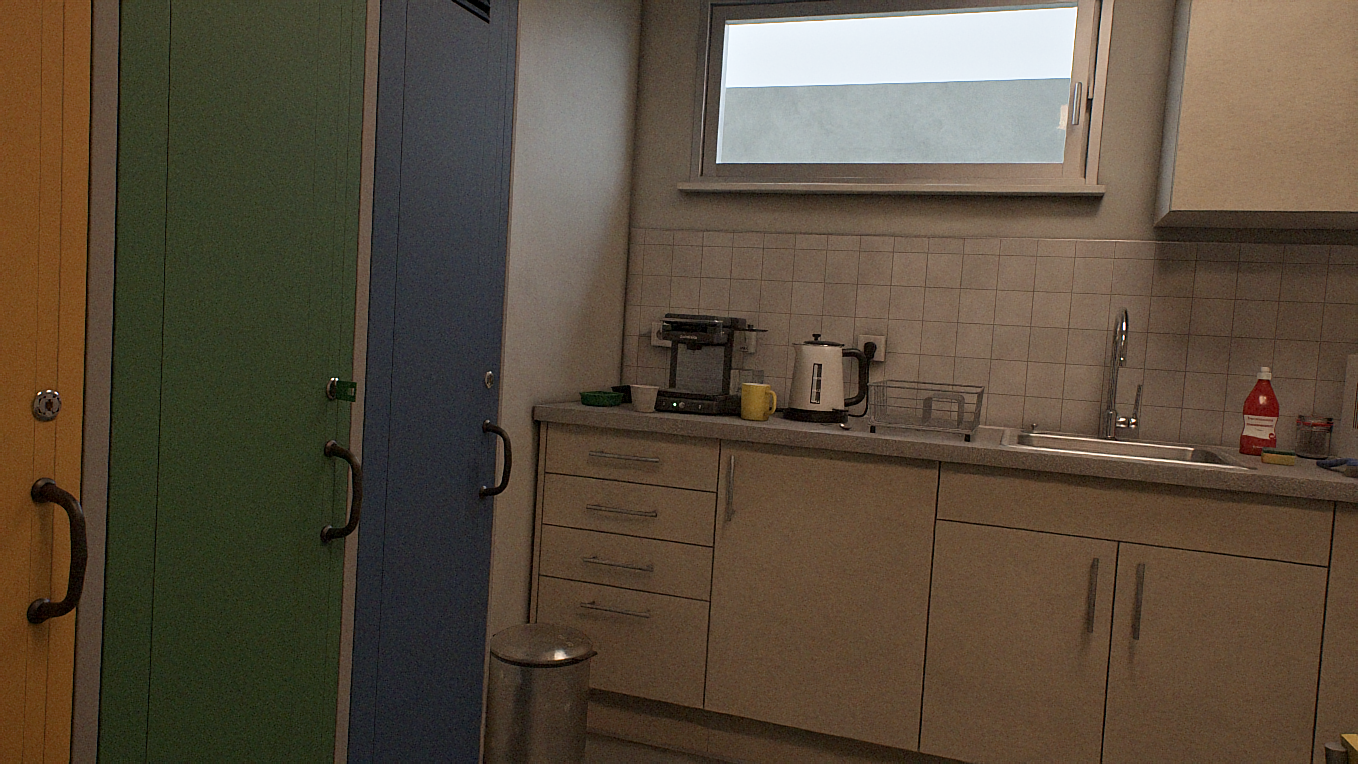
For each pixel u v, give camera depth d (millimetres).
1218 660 2191
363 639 1237
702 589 2585
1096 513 2262
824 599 2478
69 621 851
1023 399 2846
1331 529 2114
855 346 3001
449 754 1455
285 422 1076
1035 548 2308
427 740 1396
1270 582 2153
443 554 1396
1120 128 2749
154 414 915
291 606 1109
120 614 898
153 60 886
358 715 1241
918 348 2939
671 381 2863
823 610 2480
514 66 1477
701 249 3155
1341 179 2300
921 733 2410
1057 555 2293
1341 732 2120
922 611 2399
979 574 2352
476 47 1376
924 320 2931
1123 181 2750
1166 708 2229
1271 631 2156
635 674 2657
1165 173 2565
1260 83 2346
